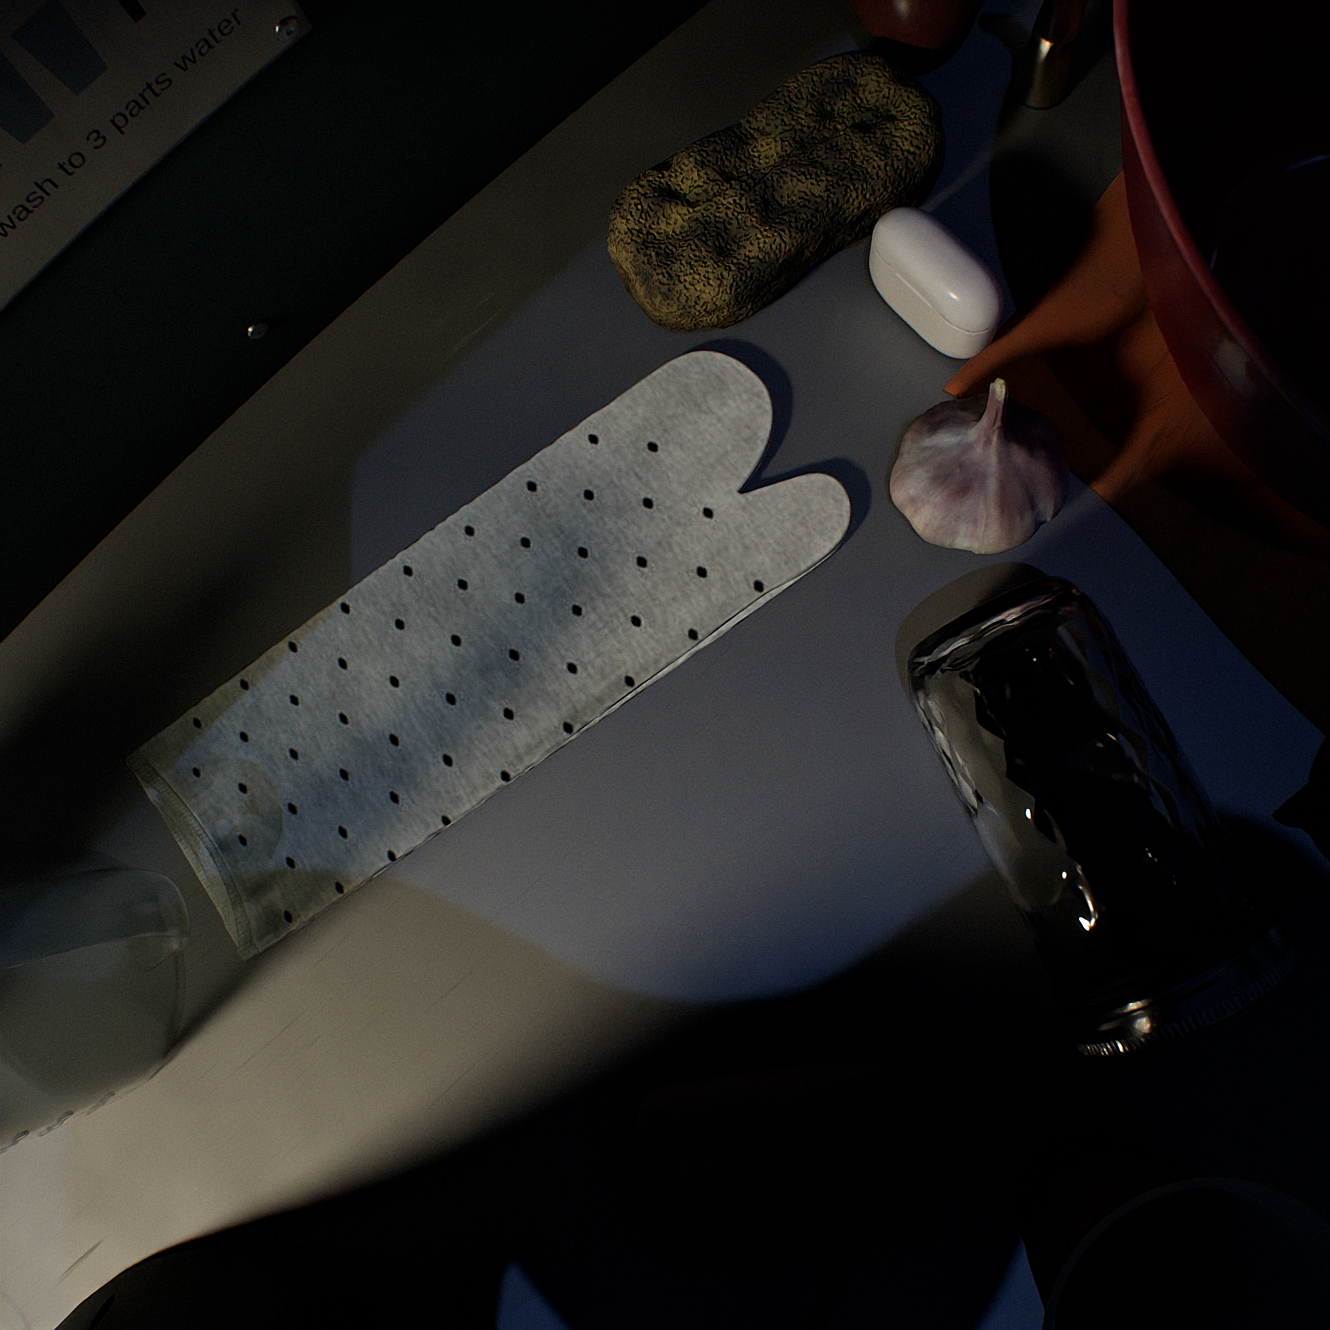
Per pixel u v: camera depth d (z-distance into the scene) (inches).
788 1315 13.96
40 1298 15.10
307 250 15.31
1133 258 15.66
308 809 15.43
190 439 16.64
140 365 14.62
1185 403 15.26
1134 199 11.14
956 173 16.25
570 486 15.83
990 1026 14.28
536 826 15.40
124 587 16.73
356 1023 15.24
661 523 15.59
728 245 14.98
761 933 14.82
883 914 14.68
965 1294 13.74
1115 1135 13.44
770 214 14.94
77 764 16.36
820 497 15.39
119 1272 15.03
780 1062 14.52
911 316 15.37
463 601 15.70
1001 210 16.07
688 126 16.88
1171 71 13.27
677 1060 14.68
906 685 15.13
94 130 11.17
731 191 14.98
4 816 16.37
